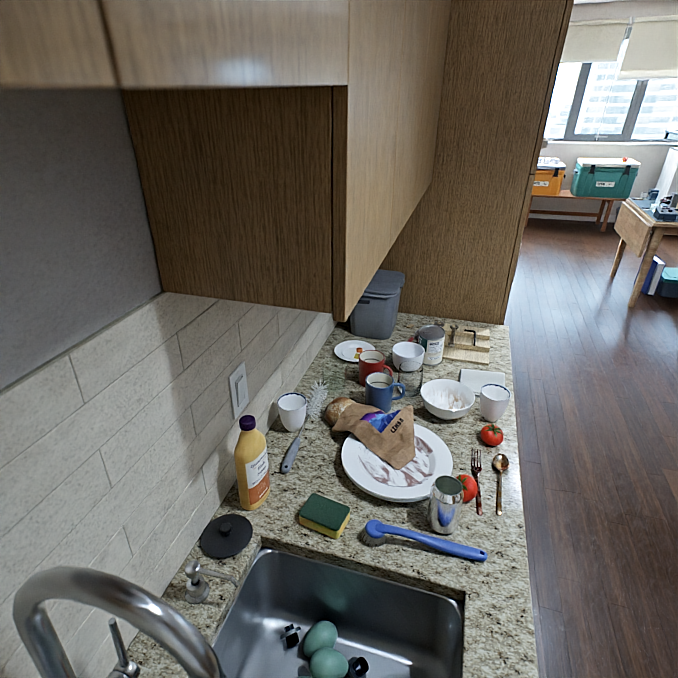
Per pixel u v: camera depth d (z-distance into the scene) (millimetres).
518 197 1629
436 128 1534
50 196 527
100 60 192
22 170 493
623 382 3099
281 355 1273
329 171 573
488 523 1000
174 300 762
